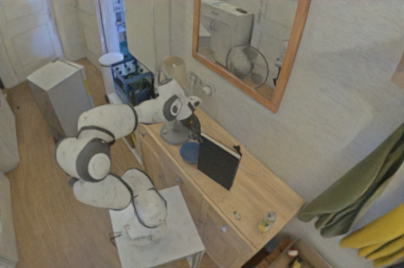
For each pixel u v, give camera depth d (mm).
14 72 3129
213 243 1415
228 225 1065
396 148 572
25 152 2286
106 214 1883
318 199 934
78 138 593
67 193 1987
